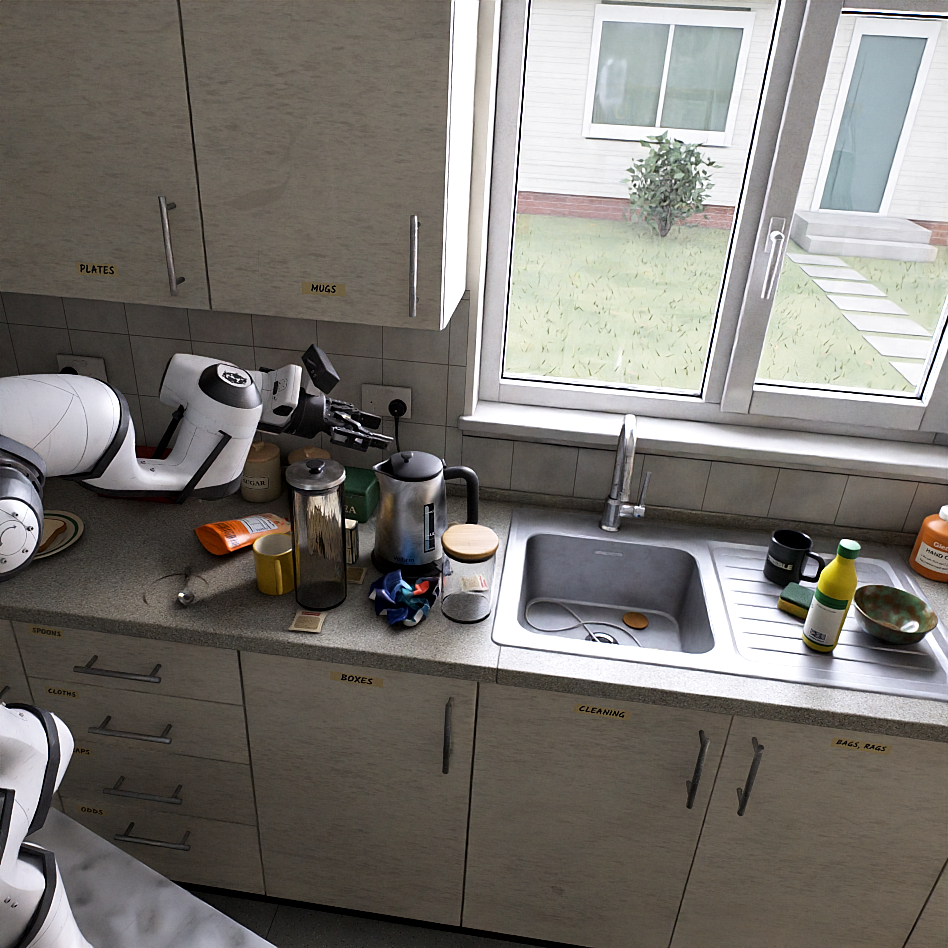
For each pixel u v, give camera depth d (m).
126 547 1.635
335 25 1.202
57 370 1.888
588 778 1.490
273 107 1.267
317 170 1.304
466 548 1.407
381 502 1.548
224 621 1.441
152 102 1.288
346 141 1.277
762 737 1.389
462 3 1.249
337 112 1.258
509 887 1.666
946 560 1.650
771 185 1.574
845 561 1.375
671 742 1.422
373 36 1.202
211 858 1.753
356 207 1.323
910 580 1.672
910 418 1.754
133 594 1.497
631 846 1.560
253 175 1.321
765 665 1.407
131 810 1.712
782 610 1.566
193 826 1.709
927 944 1.578
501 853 1.619
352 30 1.202
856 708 1.325
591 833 1.557
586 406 1.864
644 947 1.699
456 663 1.375
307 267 1.381
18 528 0.715
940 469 1.697
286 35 1.217
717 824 1.501
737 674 1.382
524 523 1.798
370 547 1.682
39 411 0.787
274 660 1.456
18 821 0.818
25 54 1.280
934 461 1.718
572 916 1.682
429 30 1.189
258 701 1.510
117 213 1.381
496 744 1.480
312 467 1.371
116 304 1.790
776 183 1.571
